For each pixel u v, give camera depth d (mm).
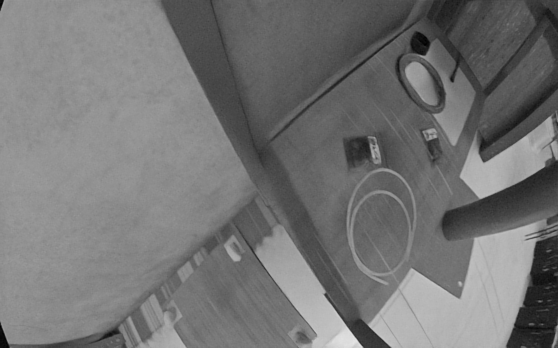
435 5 514
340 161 417
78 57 76
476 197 683
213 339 555
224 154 359
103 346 378
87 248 190
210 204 464
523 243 586
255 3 182
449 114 451
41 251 92
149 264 415
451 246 632
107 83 115
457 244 631
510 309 481
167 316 514
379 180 406
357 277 355
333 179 407
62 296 157
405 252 362
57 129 84
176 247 481
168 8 87
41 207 85
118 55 110
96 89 108
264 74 284
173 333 564
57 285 138
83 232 169
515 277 536
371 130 437
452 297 581
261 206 702
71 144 106
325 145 426
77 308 219
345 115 446
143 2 100
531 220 211
